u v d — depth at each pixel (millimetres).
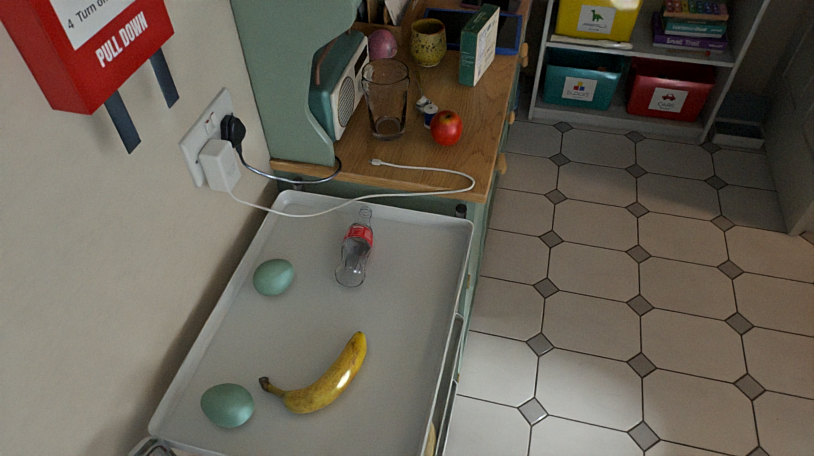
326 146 1055
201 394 847
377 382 856
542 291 1965
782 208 2193
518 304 1930
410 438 799
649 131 2527
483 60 1266
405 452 786
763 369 1757
